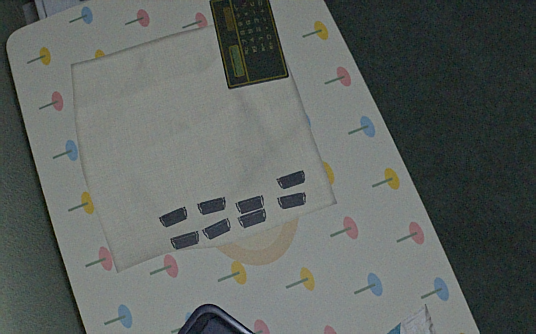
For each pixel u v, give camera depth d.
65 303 0.694
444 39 1.577
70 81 0.592
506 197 1.454
